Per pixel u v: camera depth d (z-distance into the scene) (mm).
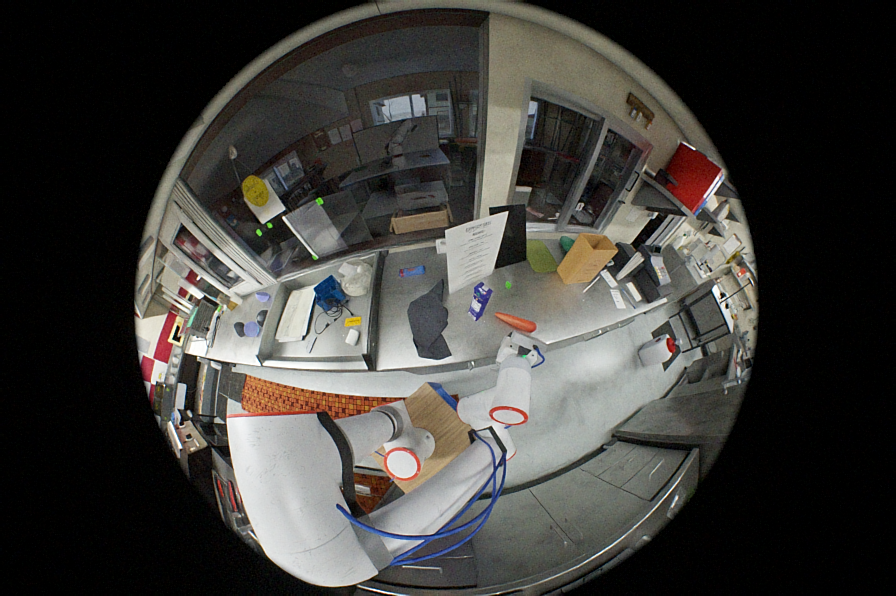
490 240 478
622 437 610
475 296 460
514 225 549
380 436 259
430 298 606
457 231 384
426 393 620
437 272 683
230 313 700
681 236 571
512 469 795
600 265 508
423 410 585
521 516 378
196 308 494
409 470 320
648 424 475
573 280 595
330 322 642
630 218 614
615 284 607
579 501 316
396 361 512
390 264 725
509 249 598
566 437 852
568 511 288
